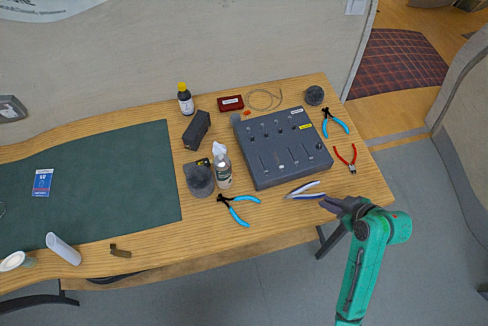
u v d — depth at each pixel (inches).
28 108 35.20
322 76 45.61
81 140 38.45
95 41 32.09
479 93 55.09
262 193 34.56
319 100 41.04
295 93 43.55
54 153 37.28
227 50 39.14
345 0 36.51
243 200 34.06
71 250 27.77
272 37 39.25
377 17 117.26
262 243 56.90
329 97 43.15
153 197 34.03
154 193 34.31
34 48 28.50
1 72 30.06
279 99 42.81
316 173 36.10
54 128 39.91
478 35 54.99
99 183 34.94
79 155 37.13
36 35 27.44
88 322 53.03
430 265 60.83
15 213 31.89
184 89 37.19
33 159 36.70
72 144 38.09
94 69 35.53
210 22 34.98
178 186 35.00
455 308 54.75
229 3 33.46
